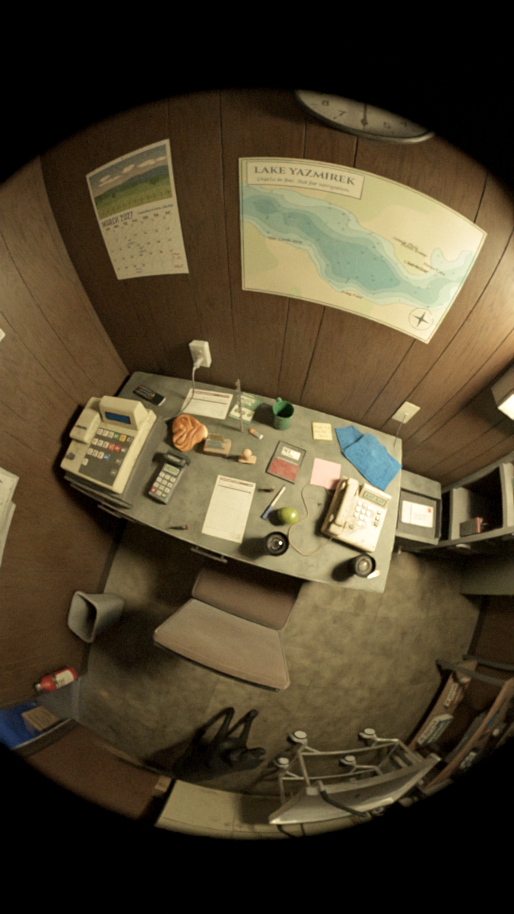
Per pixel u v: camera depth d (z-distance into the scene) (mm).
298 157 154
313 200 256
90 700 846
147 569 1361
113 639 1136
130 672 1039
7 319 335
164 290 588
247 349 766
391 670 1032
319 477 831
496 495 943
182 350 853
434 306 375
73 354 699
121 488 694
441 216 156
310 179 205
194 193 272
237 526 765
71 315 598
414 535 967
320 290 481
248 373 885
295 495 807
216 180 236
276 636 769
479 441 688
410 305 410
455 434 734
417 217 194
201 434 860
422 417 748
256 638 692
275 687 438
